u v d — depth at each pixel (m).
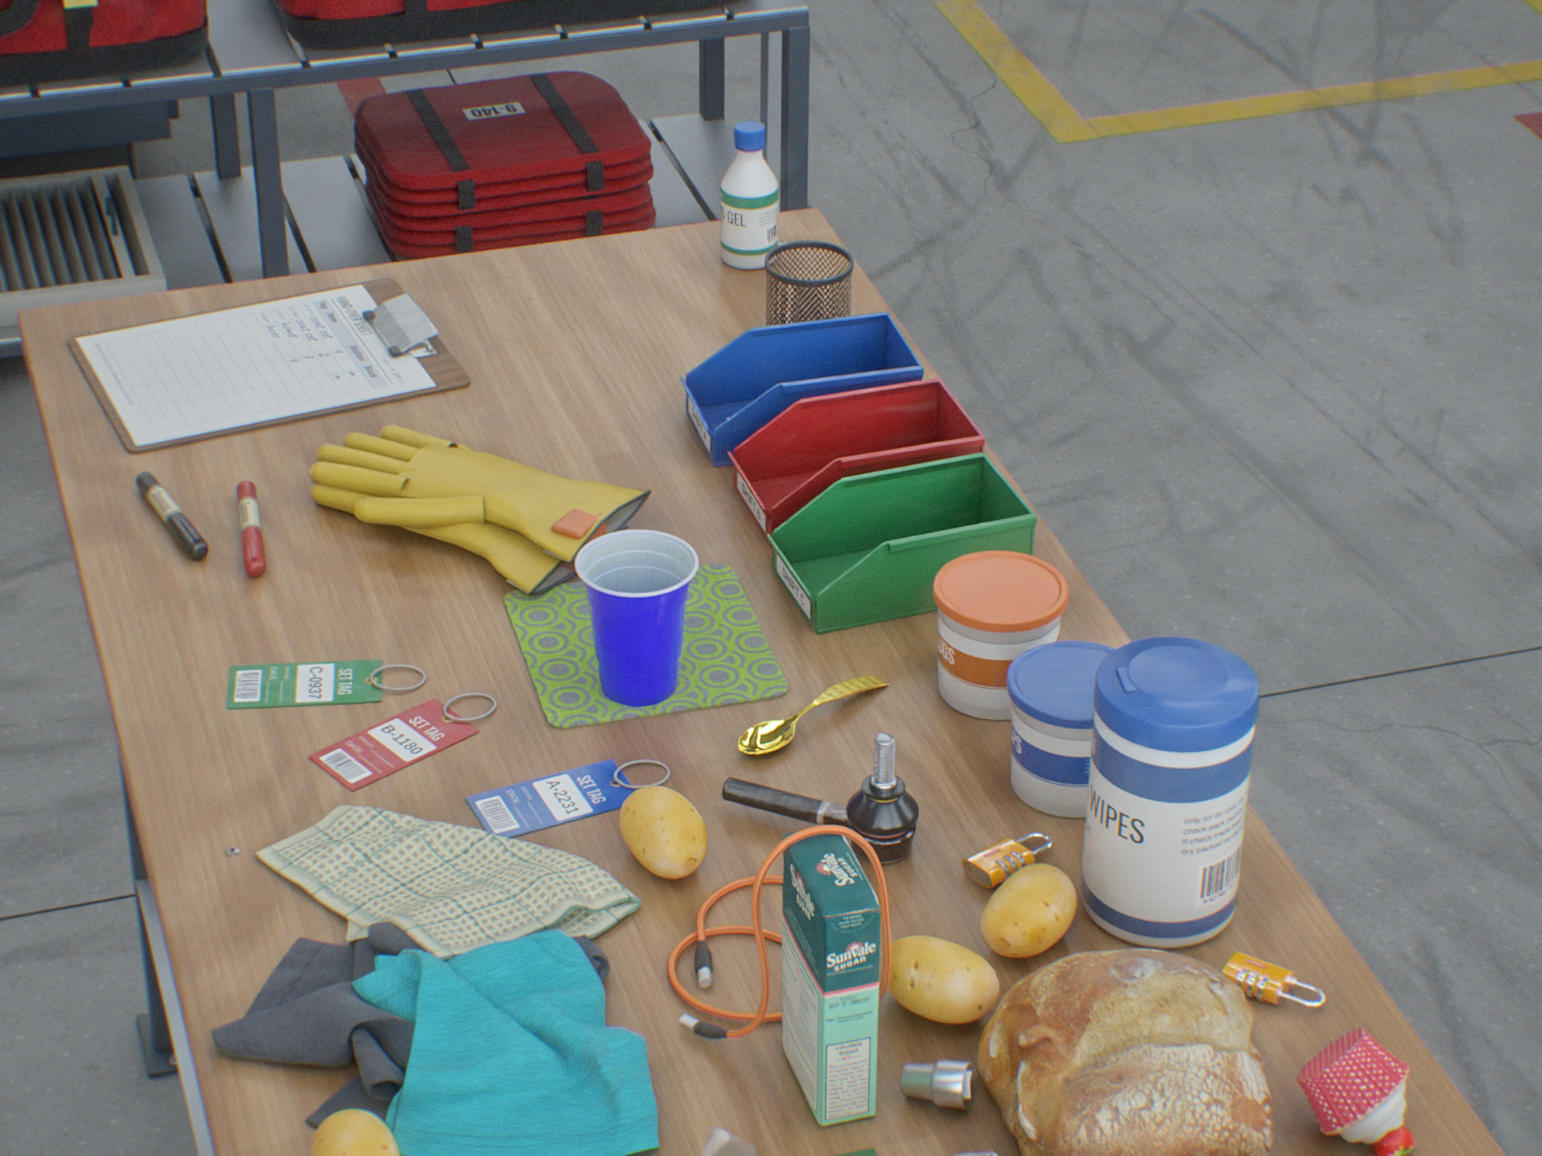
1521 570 4.315
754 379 2.917
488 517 2.700
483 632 2.611
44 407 2.916
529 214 4.863
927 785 2.437
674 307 3.088
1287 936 2.288
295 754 2.467
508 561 2.666
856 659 2.581
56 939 3.642
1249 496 4.473
